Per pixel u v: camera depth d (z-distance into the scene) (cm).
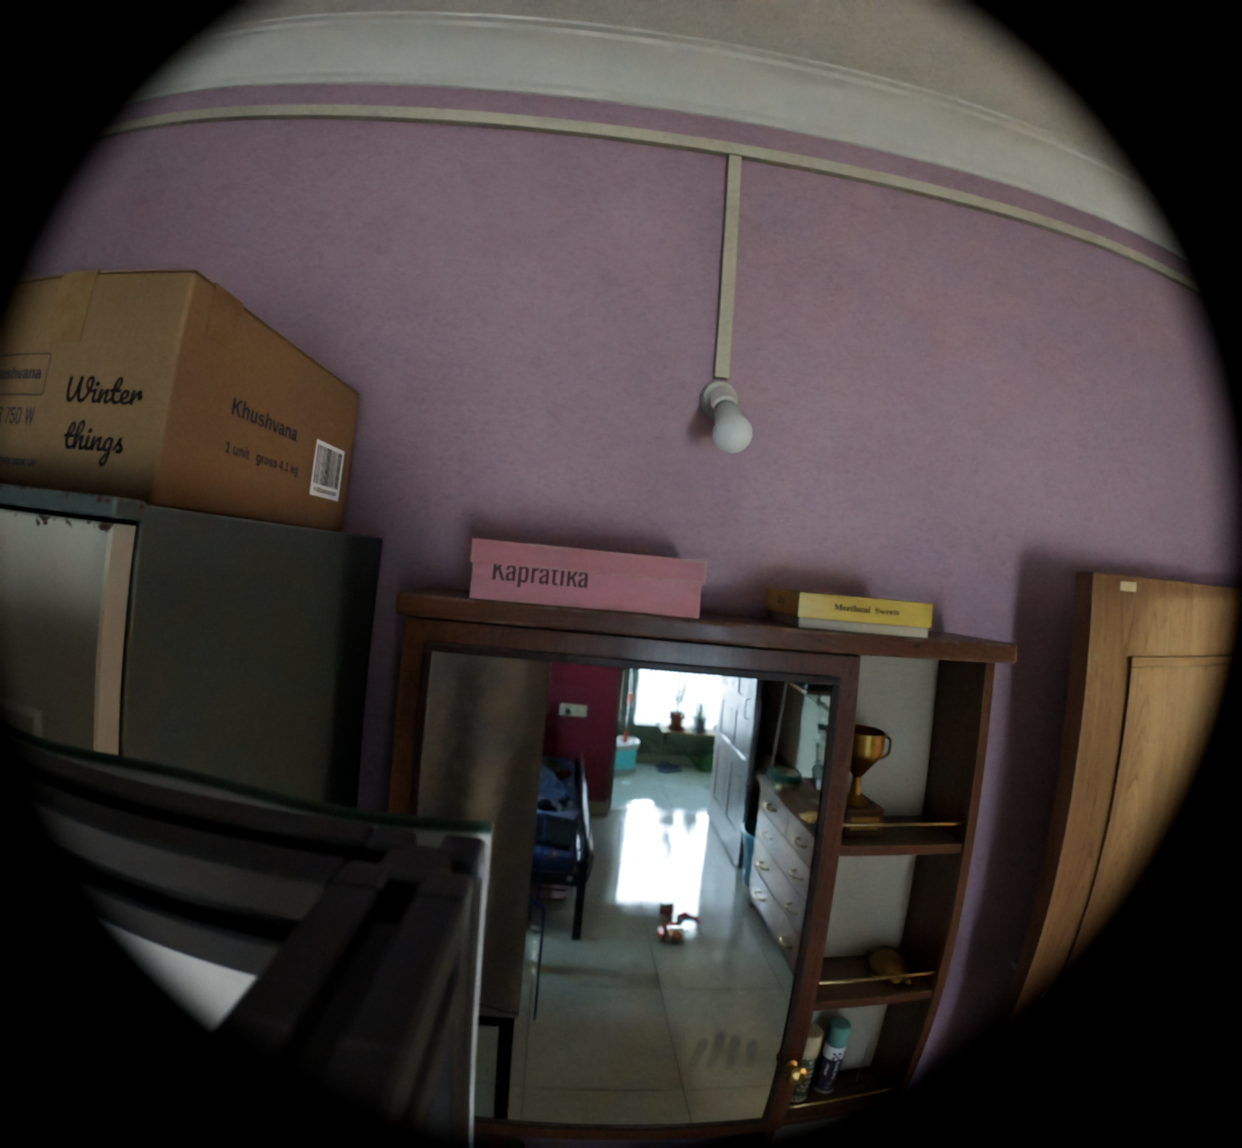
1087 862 77.1
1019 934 92.2
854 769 83.8
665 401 94.4
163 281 43.7
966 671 84.7
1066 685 95.9
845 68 91.5
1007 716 94.7
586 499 92.5
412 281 93.0
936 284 99.4
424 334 92.6
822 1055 82.7
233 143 92.7
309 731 66.6
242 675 50.7
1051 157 98.8
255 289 91.2
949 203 100.9
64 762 18.3
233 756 49.5
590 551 74.8
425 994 11.3
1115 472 99.5
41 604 32.2
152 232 90.6
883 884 89.0
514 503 91.6
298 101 94.0
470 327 93.1
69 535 32.7
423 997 11.1
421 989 11.3
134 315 43.4
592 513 92.4
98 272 43.6
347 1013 11.1
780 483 94.7
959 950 91.3
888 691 91.2
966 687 84.2
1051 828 79.8
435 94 95.7
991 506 97.1
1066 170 100.2
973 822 78.8
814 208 98.7
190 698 42.6
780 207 98.3
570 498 92.3
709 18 85.6
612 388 94.0
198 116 91.3
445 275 93.5
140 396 42.9
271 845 16.4
